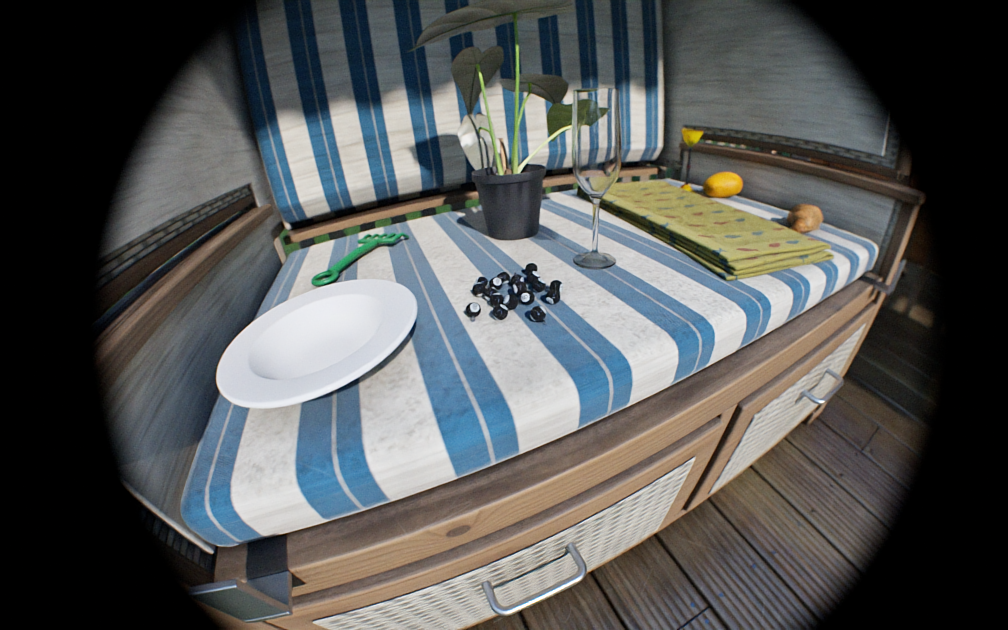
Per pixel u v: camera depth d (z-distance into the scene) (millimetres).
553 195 802
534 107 736
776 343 370
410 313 283
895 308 1101
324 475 204
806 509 548
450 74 632
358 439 224
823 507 540
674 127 885
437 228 642
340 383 214
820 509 539
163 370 213
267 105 516
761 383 372
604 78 761
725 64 654
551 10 376
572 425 275
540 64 690
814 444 675
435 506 245
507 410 246
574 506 292
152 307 195
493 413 243
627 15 693
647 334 302
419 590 260
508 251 501
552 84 522
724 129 747
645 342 293
